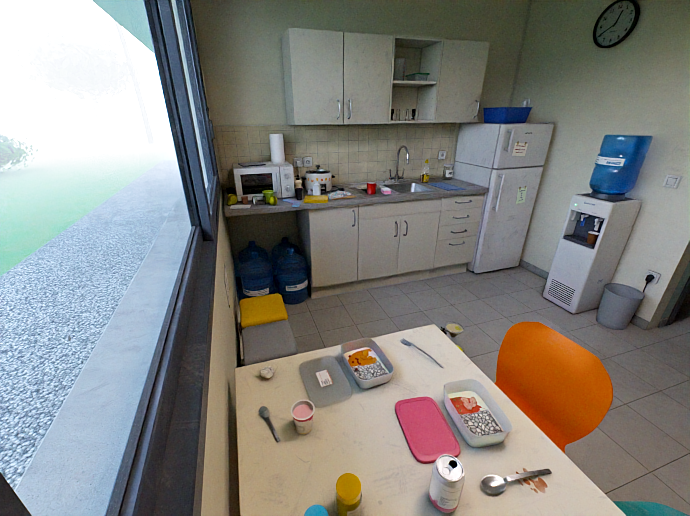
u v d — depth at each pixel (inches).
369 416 36.19
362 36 92.58
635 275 97.19
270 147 101.15
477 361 85.05
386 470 30.70
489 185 115.61
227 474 31.63
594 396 40.90
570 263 101.97
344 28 101.74
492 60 121.37
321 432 34.41
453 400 37.09
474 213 118.89
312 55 90.51
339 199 100.75
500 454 32.07
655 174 89.25
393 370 40.08
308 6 96.45
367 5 101.21
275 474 30.42
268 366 43.47
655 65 86.07
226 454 32.87
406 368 42.96
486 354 87.49
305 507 27.86
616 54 94.12
